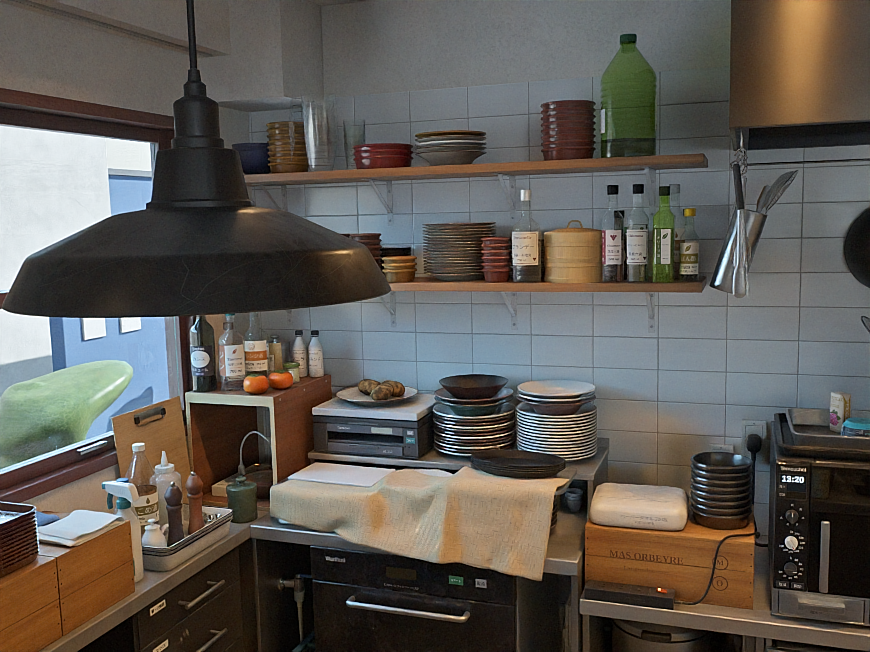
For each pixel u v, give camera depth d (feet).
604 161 7.779
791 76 5.792
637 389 8.880
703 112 8.338
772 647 6.912
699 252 8.510
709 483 7.234
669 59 8.388
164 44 8.254
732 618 6.892
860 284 8.061
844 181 7.999
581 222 8.862
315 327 10.048
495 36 8.931
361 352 9.888
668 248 7.779
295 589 8.814
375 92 9.449
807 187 8.111
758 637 6.980
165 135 8.892
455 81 9.132
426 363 9.634
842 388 8.223
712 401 8.642
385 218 9.586
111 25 7.494
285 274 2.002
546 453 8.010
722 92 8.260
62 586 6.144
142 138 8.555
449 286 8.424
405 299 9.624
